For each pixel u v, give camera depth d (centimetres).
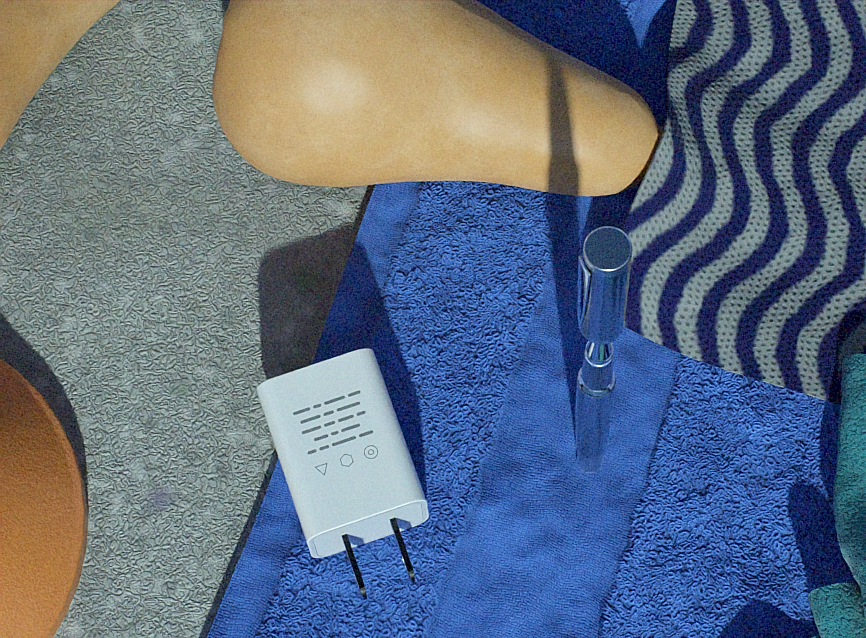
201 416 63.6
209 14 67.8
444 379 63.3
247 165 66.1
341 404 60.8
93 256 65.3
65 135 66.6
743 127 65.2
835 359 63.1
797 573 61.3
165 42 67.5
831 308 63.6
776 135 65.3
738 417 62.8
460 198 65.1
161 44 67.5
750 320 63.4
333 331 63.9
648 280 63.1
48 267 65.2
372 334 63.8
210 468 63.1
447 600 61.3
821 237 64.3
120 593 62.0
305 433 60.5
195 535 62.4
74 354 64.3
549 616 61.0
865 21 66.4
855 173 64.9
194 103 66.8
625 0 67.1
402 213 65.0
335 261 65.0
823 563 61.3
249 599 61.4
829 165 65.0
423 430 62.9
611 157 62.6
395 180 63.0
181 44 67.4
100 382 64.0
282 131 60.9
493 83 61.5
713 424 62.7
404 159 61.9
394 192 65.3
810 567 61.3
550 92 62.0
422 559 61.6
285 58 60.0
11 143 66.5
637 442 62.6
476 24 61.8
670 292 63.3
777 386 63.0
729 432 62.6
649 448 62.5
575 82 62.4
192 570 62.1
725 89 65.5
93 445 63.4
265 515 62.2
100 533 62.5
